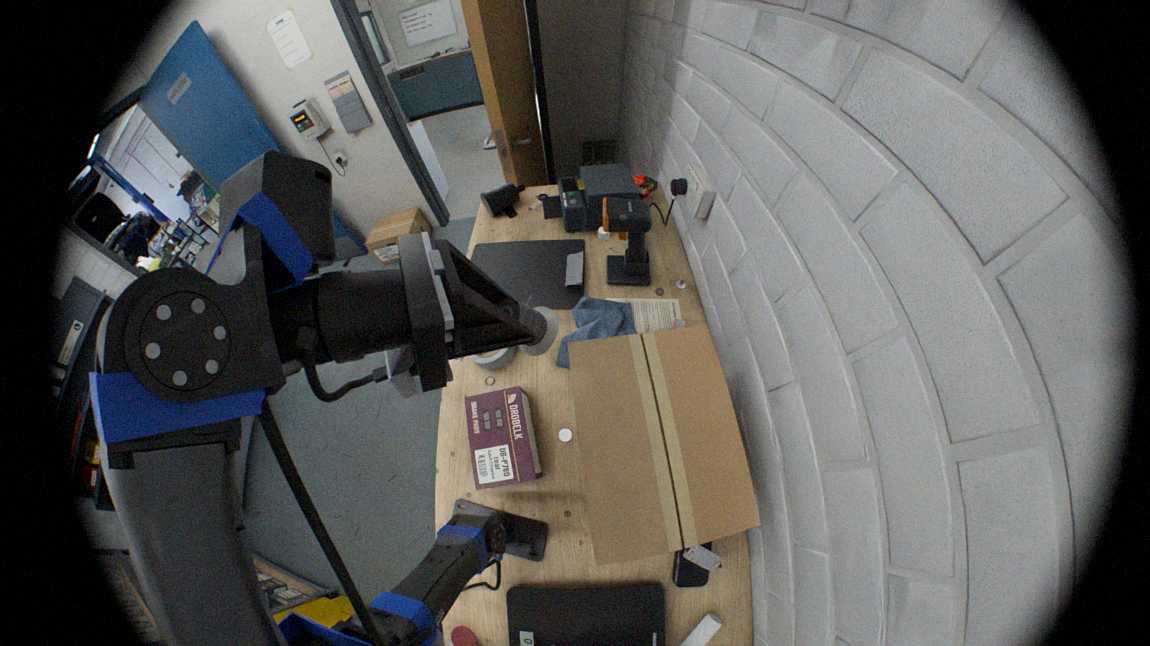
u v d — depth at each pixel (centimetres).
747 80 30.2
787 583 28.1
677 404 34.8
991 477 7.0
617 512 29.2
